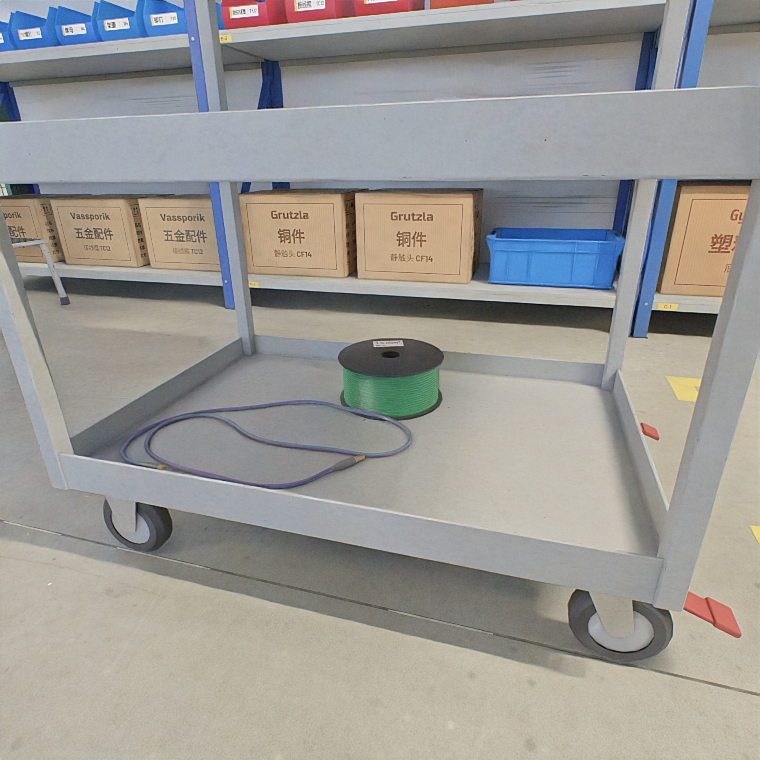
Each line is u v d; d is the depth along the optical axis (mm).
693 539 416
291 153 393
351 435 722
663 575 437
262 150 399
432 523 491
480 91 1762
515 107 338
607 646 528
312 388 874
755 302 339
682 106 313
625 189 1744
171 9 1678
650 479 565
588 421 748
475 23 1431
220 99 849
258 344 1032
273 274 1828
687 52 1214
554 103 331
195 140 411
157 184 2257
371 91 1862
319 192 1713
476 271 1831
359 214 1656
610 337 819
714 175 322
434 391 792
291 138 389
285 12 1574
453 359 923
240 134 399
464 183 1891
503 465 645
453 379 900
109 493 613
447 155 362
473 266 1736
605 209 1791
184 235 1884
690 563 425
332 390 865
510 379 896
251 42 1608
